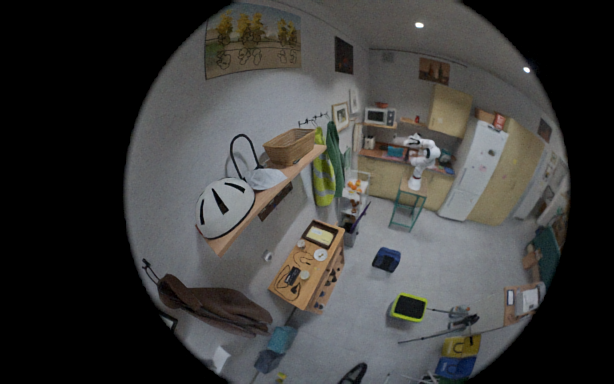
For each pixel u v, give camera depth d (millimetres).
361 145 2472
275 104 632
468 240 1965
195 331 205
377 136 2605
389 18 623
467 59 979
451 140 2073
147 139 113
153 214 175
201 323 271
